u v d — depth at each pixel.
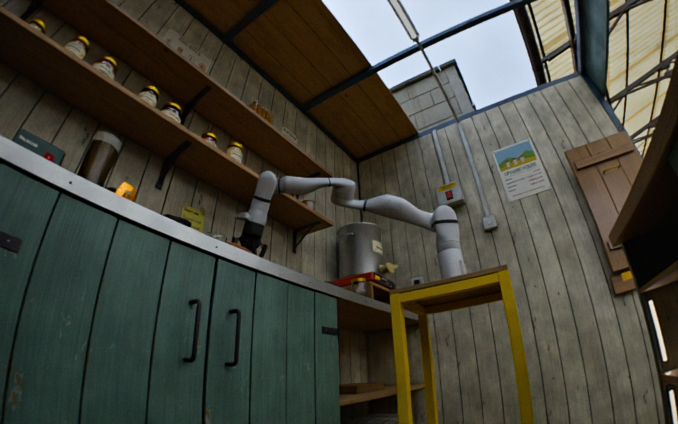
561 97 1.742
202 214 1.152
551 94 1.789
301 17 1.503
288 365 0.755
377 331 1.880
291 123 1.914
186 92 1.149
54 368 0.325
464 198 1.887
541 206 1.602
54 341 0.340
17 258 0.324
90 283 0.421
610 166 1.349
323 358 0.877
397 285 1.957
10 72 0.585
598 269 1.288
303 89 1.958
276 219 1.511
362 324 1.637
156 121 0.888
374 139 2.420
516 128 1.870
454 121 2.197
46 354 0.322
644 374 0.959
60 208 0.406
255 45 1.636
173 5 1.258
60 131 0.725
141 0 1.086
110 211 0.493
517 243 1.611
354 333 1.807
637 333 1.054
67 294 0.382
